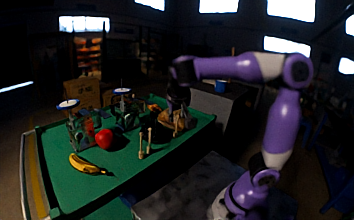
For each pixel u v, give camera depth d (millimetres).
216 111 882
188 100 358
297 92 159
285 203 342
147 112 841
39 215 766
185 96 349
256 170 242
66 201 295
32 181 1041
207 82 1199
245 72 188
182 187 456
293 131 176
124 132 629
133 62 5571
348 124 730
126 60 5090
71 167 408
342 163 889
